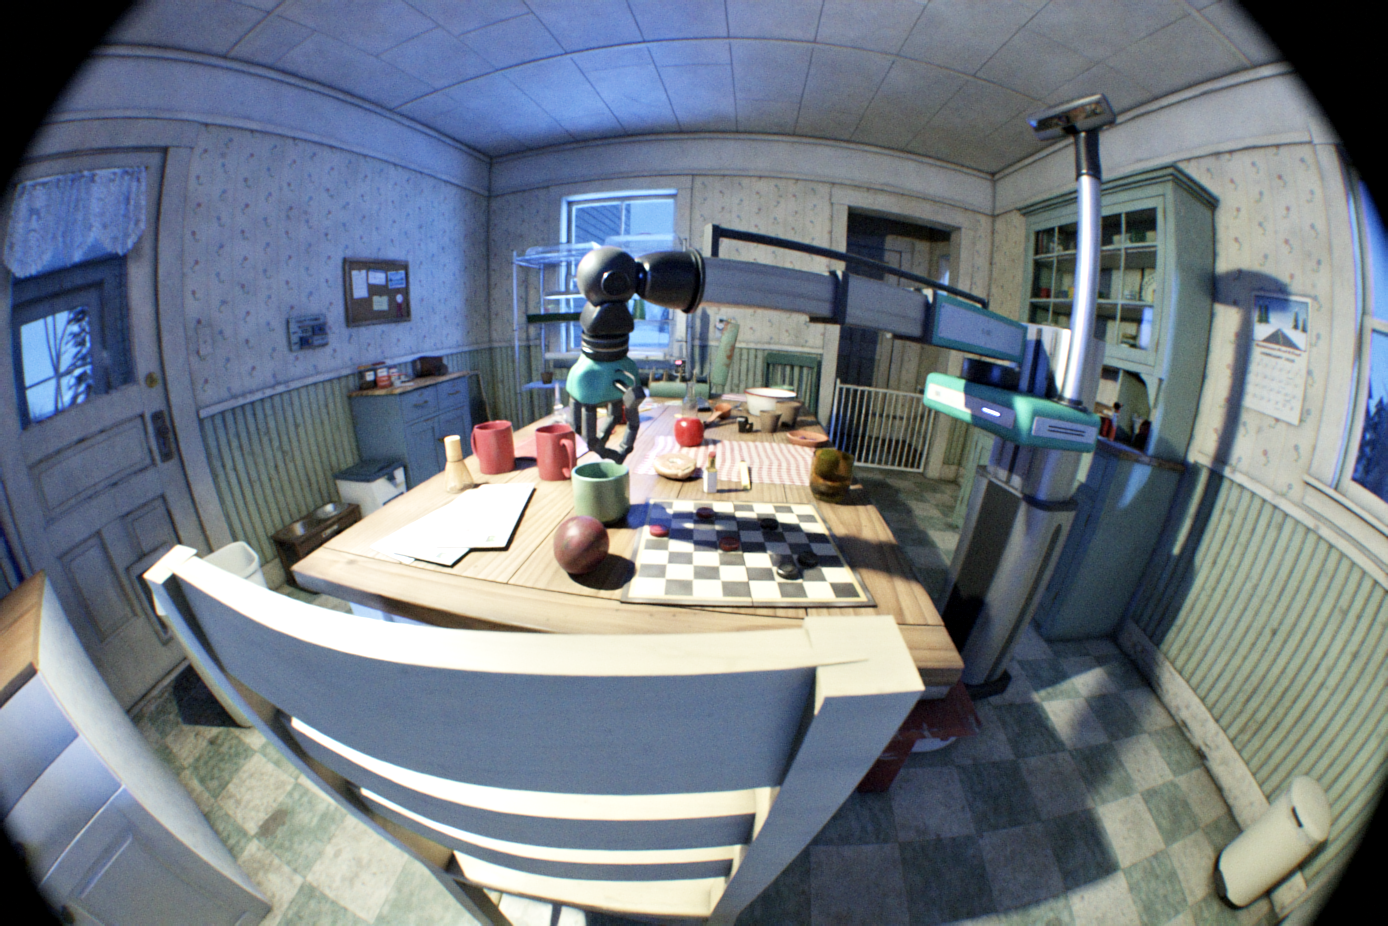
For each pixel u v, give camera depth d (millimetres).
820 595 487
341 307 1713
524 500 701
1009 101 1174
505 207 2769
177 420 907
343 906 494
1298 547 408
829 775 144
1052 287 1493
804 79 1543
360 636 122
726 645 133
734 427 1260
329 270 1557
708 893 390
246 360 1215
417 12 743
